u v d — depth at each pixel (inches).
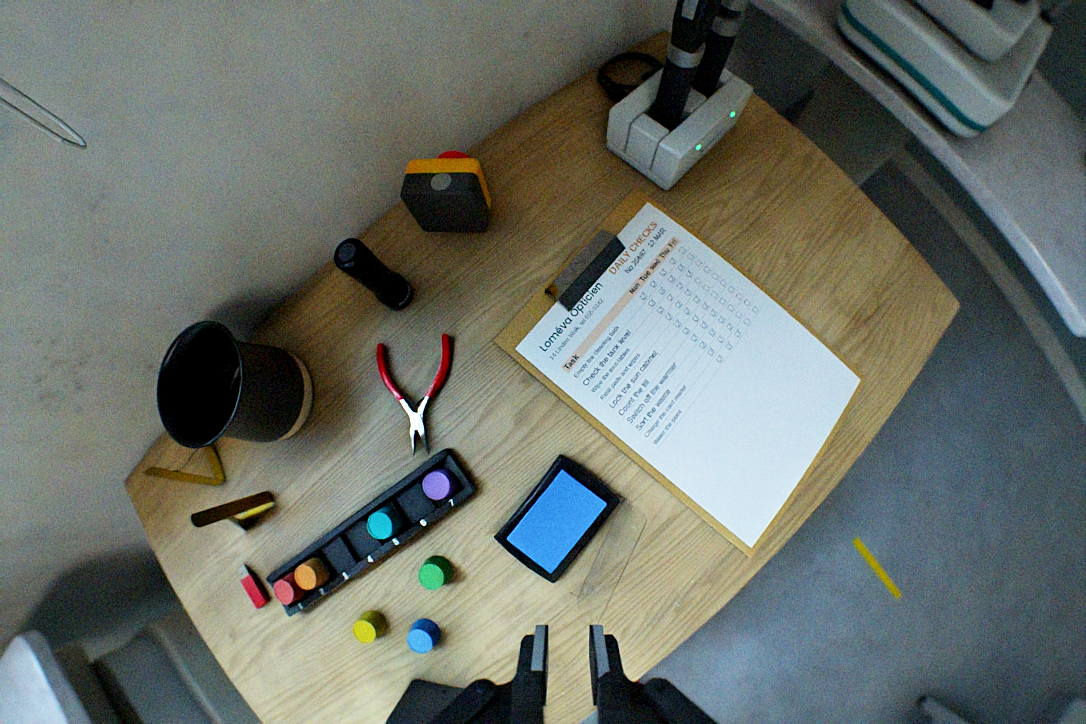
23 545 11.10
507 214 16.04
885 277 15.12
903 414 41.83
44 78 4.51
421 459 14.31
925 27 12.33
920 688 34.72
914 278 15.08
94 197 7.15
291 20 7.93
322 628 13.10
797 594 38.53
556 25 14.42
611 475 14.03
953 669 34.78
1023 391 41.44
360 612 13.23
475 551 13.64
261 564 13.61
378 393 14.82
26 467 9.61
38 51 4.08
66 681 10.34
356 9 8.92
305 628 13.10
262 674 12.66
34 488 10.38
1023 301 41.85
